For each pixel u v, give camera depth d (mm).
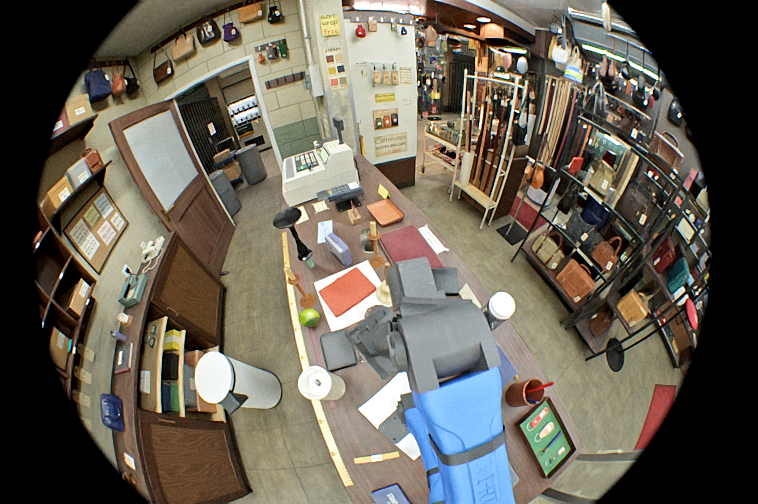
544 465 175
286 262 774
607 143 1242
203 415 828
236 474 533
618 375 619
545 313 1308
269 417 988
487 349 119
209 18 576
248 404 806
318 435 923
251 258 2081
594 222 1019
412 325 142
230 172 3302
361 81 1569
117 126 447
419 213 909
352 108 1285
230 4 605
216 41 874
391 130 2080
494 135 1868
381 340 255
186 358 984
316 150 1152
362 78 1548
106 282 506
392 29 1175
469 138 1729
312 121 2037
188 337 1050
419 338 131
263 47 1175
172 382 649
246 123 4329
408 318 155
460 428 88
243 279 1879
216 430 701
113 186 620
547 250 1307
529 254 1484
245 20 811
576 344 1027
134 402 273
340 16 729
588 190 770
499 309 436
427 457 167
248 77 3847
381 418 380
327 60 957
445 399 103
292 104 1799
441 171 3049
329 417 395
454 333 130
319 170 972
